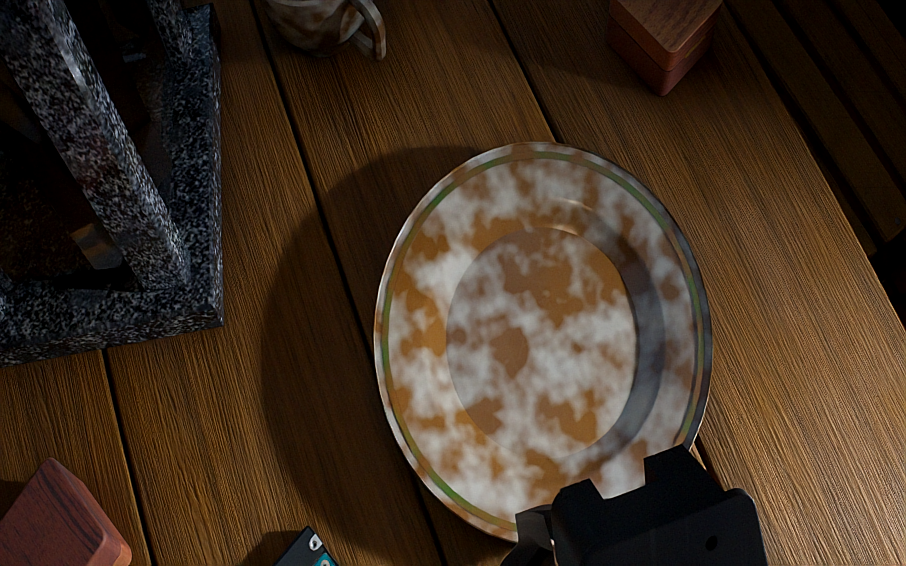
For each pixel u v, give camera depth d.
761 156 0.545
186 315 0.487
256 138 0.552
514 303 0.503
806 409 0.488
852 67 0.934
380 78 0.566
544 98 0.560
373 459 0.480
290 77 0.568
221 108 0.560
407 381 0.479
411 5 0.587
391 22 0.582
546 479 0.464
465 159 0.545
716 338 0.503
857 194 0.880
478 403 0.483
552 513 0.201
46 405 0.491
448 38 0.577
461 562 0.461
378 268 0.520
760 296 0.512
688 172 0.541
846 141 0.901
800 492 0.471
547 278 0.508
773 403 0.489
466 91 0.562
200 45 0.548
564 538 0.193
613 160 0.544
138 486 0.475
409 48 0.574
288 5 0.505
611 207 0.516
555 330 0.497
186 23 0.537
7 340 0.479
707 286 0.514
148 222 0.434
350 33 0.547
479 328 0.498
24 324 0.482
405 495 0.473
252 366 0.499
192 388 0.495
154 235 0.444
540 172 0.523
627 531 0.183
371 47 0.543
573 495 0.198
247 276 0.519
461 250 0.512
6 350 0.481
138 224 0.434
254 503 0.472
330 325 0.508
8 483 0.474
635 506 0.190
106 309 0.486
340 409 0.490
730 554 0.188
